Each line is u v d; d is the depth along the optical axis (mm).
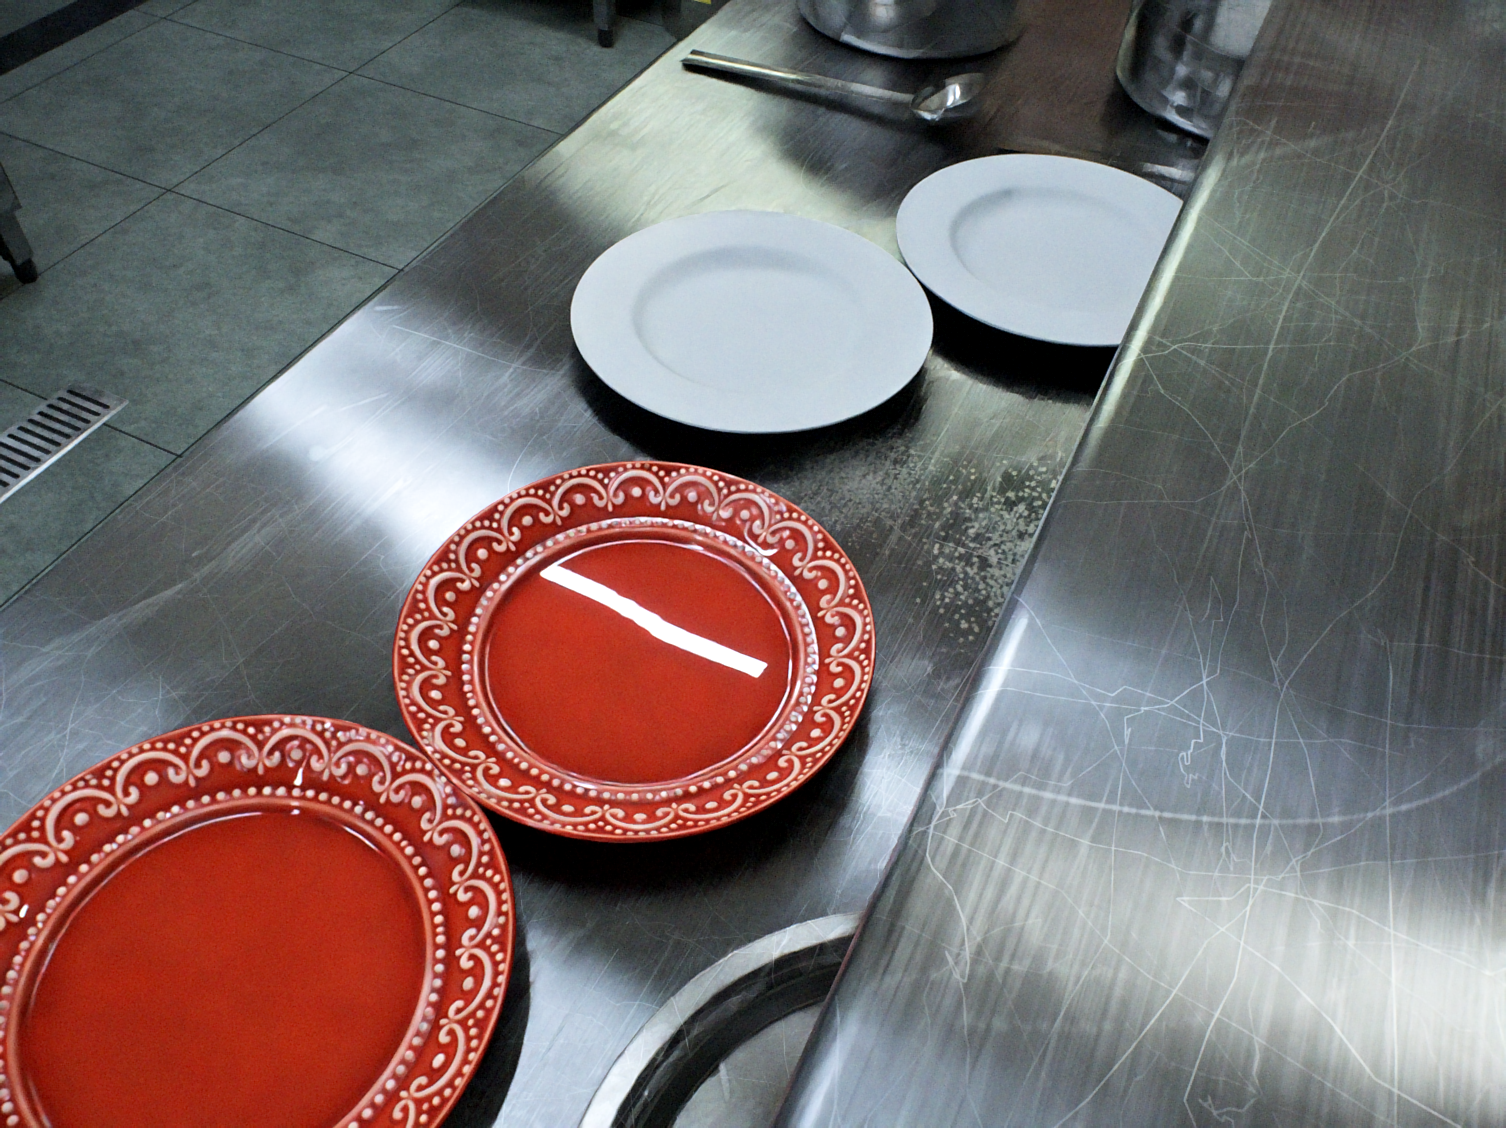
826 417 628
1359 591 143
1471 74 237
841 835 487
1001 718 129
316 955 438
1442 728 130
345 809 474
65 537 1702
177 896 451
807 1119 101
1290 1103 103
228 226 2232
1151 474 155
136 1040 415
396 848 464
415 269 735
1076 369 694
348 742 480
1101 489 153
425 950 439
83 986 427
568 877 470
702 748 502
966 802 122
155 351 1983
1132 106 909
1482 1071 105
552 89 2626
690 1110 363
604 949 451
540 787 480
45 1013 420
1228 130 218
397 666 501
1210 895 116
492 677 523
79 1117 397
